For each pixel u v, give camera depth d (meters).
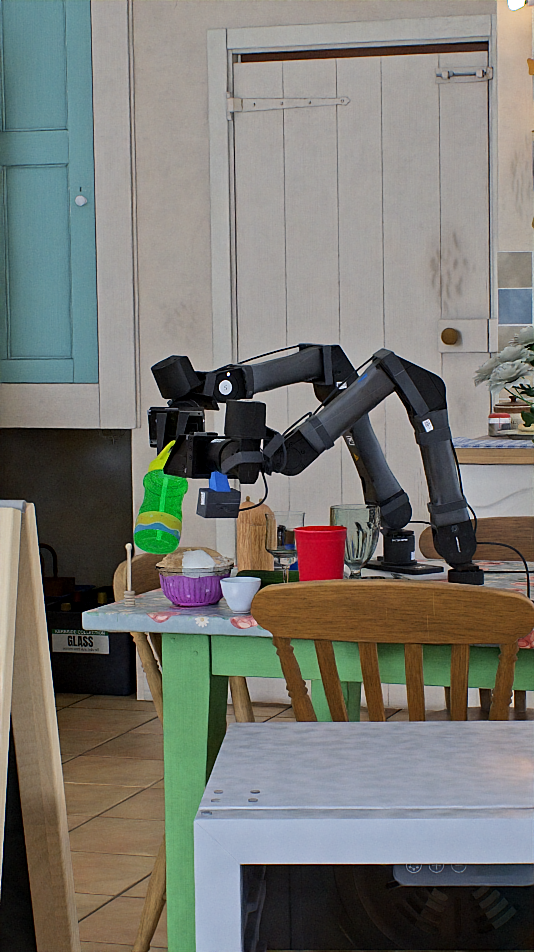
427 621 3.542
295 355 4.364
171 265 7.335
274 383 4.329
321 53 7.173
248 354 7.277
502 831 2.037
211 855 2.053
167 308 7.351
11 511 2.184
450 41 6.989
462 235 7.026
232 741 2.396
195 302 7.319
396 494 4.467
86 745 6.758
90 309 7.413
